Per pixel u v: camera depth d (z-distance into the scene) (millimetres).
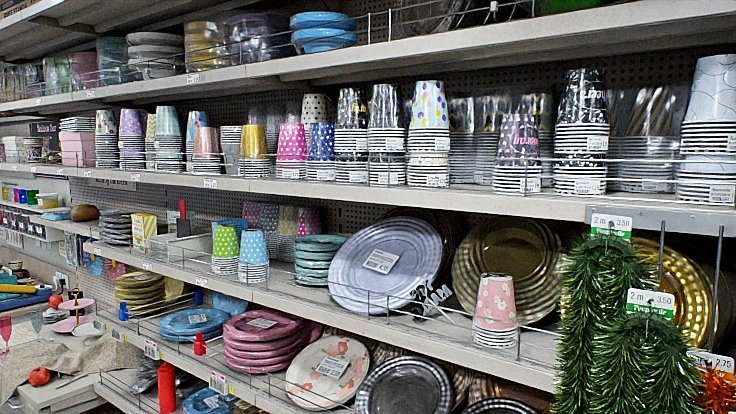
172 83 1350
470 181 1073
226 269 1368
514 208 782
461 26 929
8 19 1688
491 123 1003
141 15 1586
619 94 982
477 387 1100
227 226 1406
